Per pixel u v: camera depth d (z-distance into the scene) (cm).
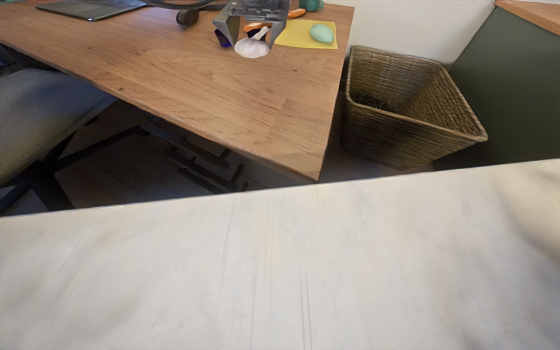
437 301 12.4
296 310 11.9
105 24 53.8
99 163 68.1
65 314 11.5
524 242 15.0
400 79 80.1
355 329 11.4
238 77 34.9
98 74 34.4
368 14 77.6
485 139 43.9
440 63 77.2
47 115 48.7
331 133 81.8
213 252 14.0
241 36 49.8
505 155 44.9
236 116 27.2
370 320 11.7
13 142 42.3
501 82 50.8
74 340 10.8
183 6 16.7
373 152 67.0
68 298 12.0
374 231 15.3
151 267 13.3
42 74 62.6
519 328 11.6
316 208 16.5
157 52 41.6
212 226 15.2
